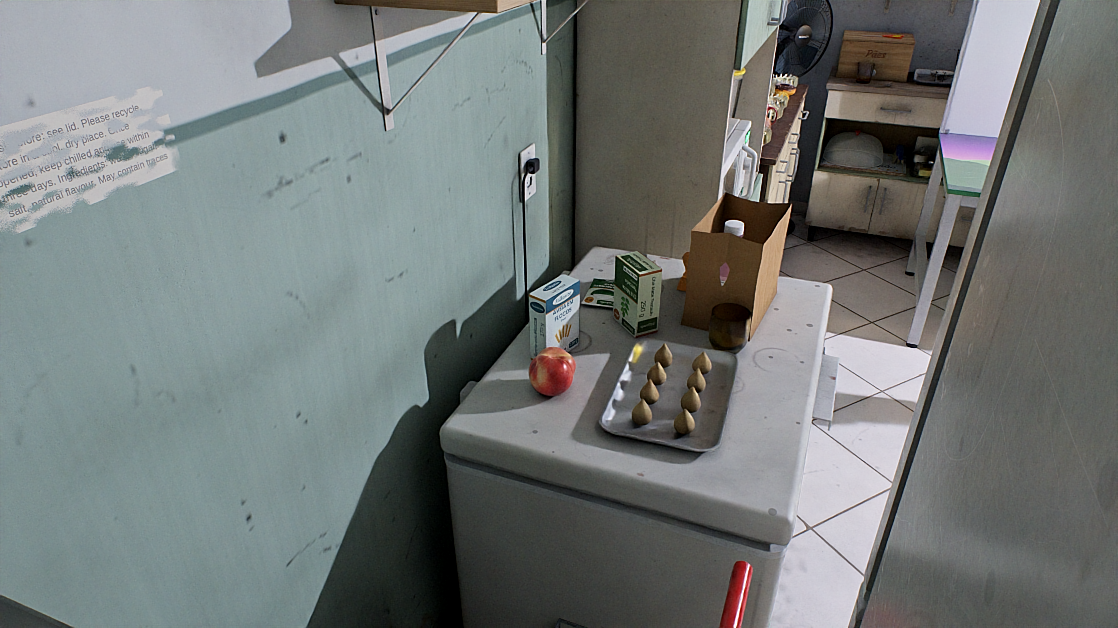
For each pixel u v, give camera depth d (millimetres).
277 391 1012
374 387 1243
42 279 676
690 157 1816
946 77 3609
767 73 2435
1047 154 280
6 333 655
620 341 1523
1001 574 236
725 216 1674
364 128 1084
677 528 1180
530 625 1456
